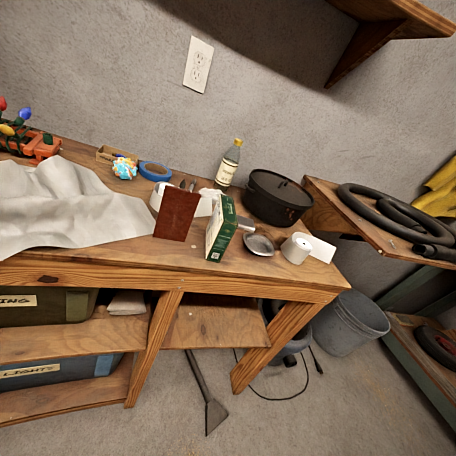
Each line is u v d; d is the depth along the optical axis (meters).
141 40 0.691
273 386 1.294
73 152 0.752
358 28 0.763
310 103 0.869
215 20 0.692
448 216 1.291
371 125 0.969
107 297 0.871
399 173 1.149
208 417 1.066
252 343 0.936
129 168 0.704
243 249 0.677
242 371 1.138
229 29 0.708
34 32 0.662
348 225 0.833
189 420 1.060
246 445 1.077
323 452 1.178
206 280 0.601
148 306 0.896
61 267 0.488
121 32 0.677
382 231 0.796
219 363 1.273
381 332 1.386
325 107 0.889
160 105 0.787
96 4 0.645
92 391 0.963
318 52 0.783
